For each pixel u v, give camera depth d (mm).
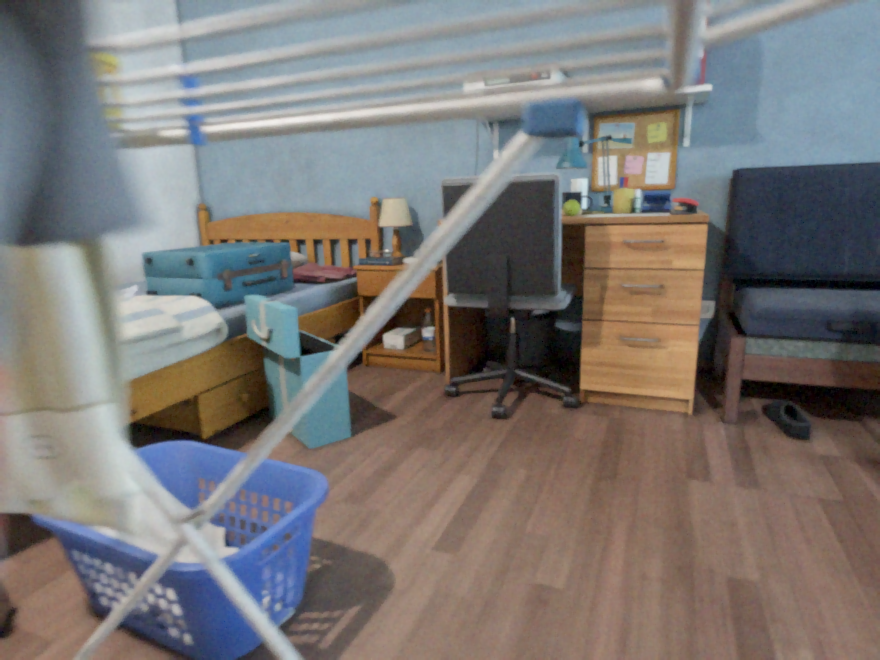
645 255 1999
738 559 1256
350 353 551
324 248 3151
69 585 1242
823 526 1368
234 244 2440
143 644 1066
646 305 2036
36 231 181
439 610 1129
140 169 3067
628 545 1319
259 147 3223
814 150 2216
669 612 1104
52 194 176
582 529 1388
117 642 1073
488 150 2716
